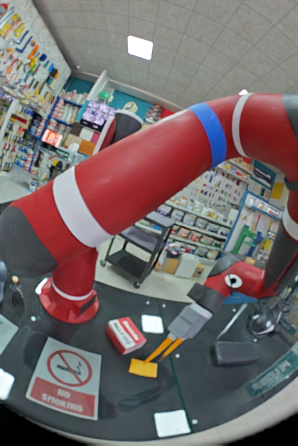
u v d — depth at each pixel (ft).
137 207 0.545
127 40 9.035
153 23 6.857
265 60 6.136
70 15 6.451
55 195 0.476
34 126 14.707
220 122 0.659
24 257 0.418
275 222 8.302
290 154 0.414
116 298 1.601
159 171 0.552
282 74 6.247
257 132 0.522
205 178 19.308
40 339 0.554
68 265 1.043
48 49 8.782
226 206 19.822
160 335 1.178
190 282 8.121
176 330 0.807
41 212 0.450
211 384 0.488
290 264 0.551
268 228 8.217
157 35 7.875
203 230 11.697
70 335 0.778
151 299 1.826
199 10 4.952
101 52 11.165
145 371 0.623
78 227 0.473
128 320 1.120
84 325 0.978
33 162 15.679
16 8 2.957
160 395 0.380
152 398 0.340
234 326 1.460
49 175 11.107
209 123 0.636
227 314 1.767
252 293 0.918
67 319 0.906
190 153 0.605
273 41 4.583
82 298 1.081
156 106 17.329
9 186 8.712
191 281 8.274
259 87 8.576
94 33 8.625
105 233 0.533
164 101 16.869
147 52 9.945
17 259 0.409
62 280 1.009
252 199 7.435
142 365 0.688
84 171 0.515
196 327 0.903
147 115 17.227
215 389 0.413
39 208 0.456
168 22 6.492
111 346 0.849
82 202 0.475
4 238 0.407
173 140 0.583
